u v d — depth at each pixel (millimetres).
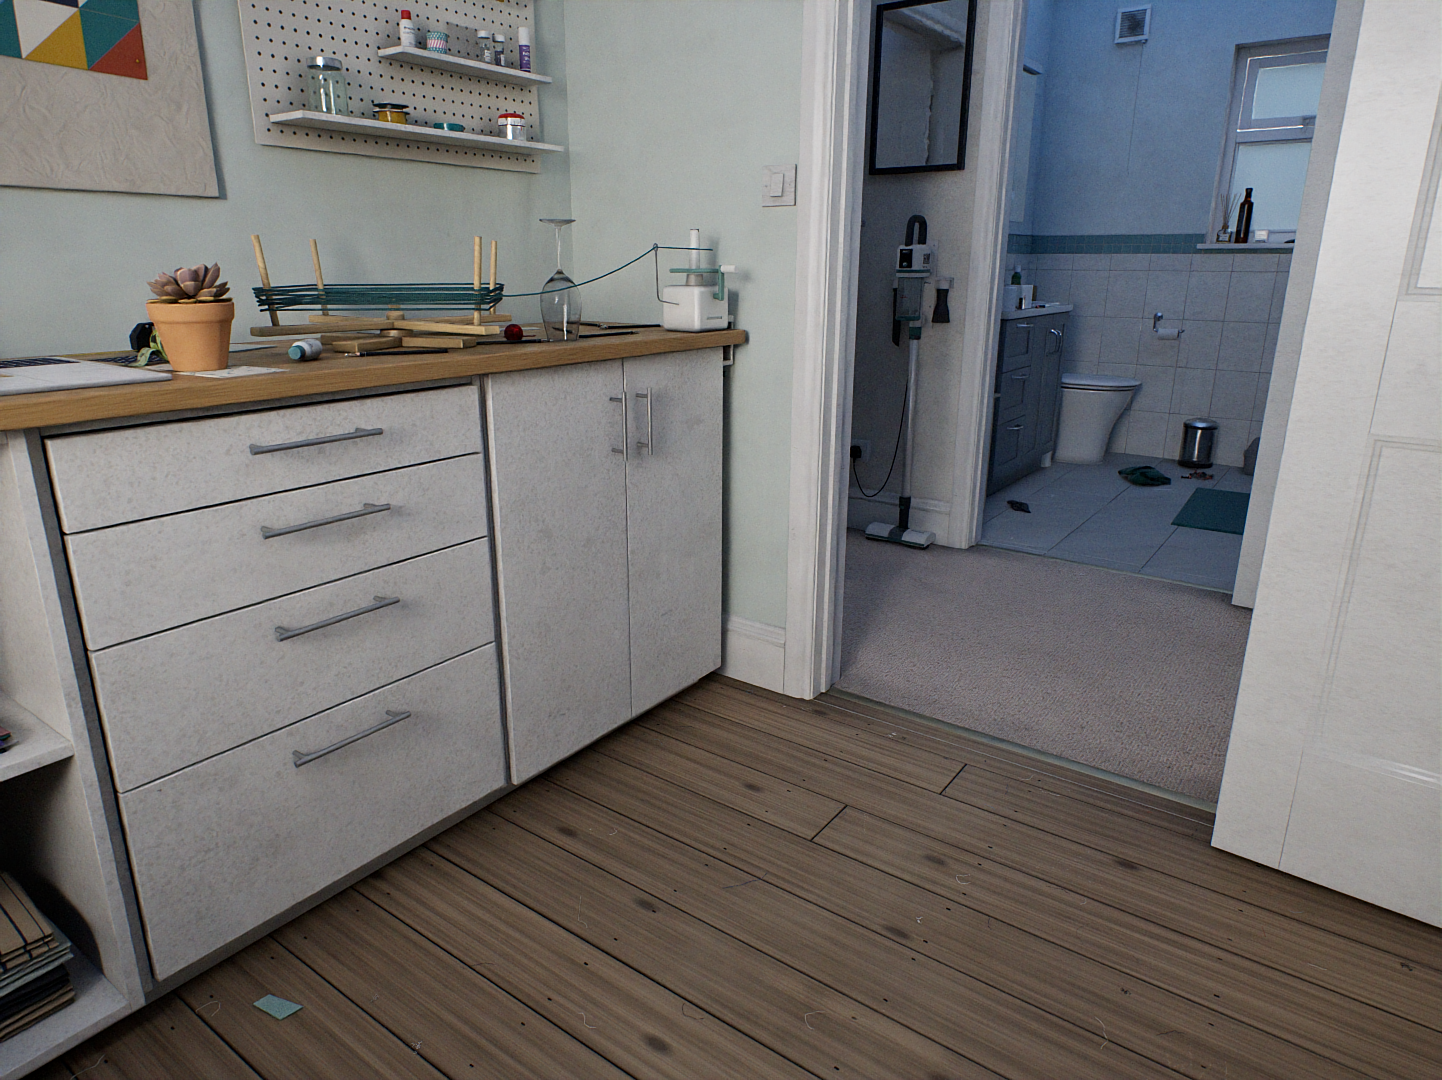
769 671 2321
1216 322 4824
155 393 1126
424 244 2053
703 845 1711
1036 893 1585
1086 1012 1334
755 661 2341
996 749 2053
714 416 2133
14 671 1227
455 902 1558
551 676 1834
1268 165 4667
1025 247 5212
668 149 2169
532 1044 1276
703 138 2106
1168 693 2323
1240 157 4730
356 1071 1232
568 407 1744
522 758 1806
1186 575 3200
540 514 1733
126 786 1208
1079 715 2208
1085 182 5052
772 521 2235
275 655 1347
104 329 1573
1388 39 1298
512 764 1798
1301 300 2616
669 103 2139
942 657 2529
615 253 2337
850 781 1924
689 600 2178
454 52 2010
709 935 1483
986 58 3038
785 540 2224
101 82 1497
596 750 2042
